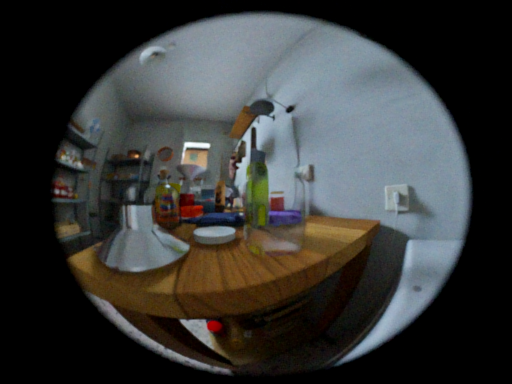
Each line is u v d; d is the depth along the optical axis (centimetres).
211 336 19.1
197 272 7.7
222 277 7.6
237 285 6.7
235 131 140.6
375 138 23.7
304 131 53.0
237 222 29.3
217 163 205.3
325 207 43.9
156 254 7.1
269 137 86.8
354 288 21.2
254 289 6.8
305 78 43.0
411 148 13.7
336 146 38.1
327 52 18.8
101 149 63.1
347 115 30.5
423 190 12.0
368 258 24.6
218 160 206.3
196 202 56.0
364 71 13.2
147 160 136.5
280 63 62.1
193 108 151.5
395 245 17.8
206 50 37.6
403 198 17.5
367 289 19.8
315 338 17.5
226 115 189.5
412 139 12.5
